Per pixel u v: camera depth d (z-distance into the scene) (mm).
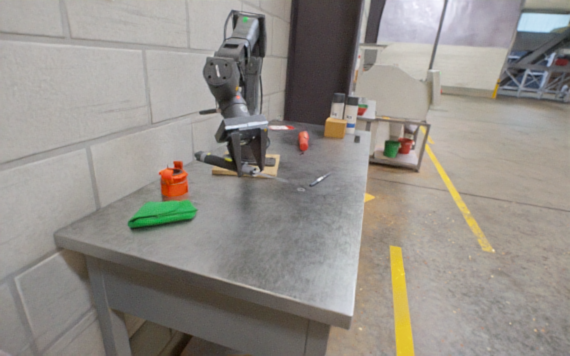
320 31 1971
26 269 581
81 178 662
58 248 638
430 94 3701
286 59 1978
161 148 907
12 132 517
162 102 875
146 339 1000
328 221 720
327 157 1197
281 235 648
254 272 532
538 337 1551
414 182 3514
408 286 1838
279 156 1163
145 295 628
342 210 779
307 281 520
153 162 882
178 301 605
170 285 595
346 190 903
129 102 756
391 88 3802
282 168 1040
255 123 625
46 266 617
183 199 770
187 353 1137
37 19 524
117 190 767
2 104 496
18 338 588
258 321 560
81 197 670
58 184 613
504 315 1675
